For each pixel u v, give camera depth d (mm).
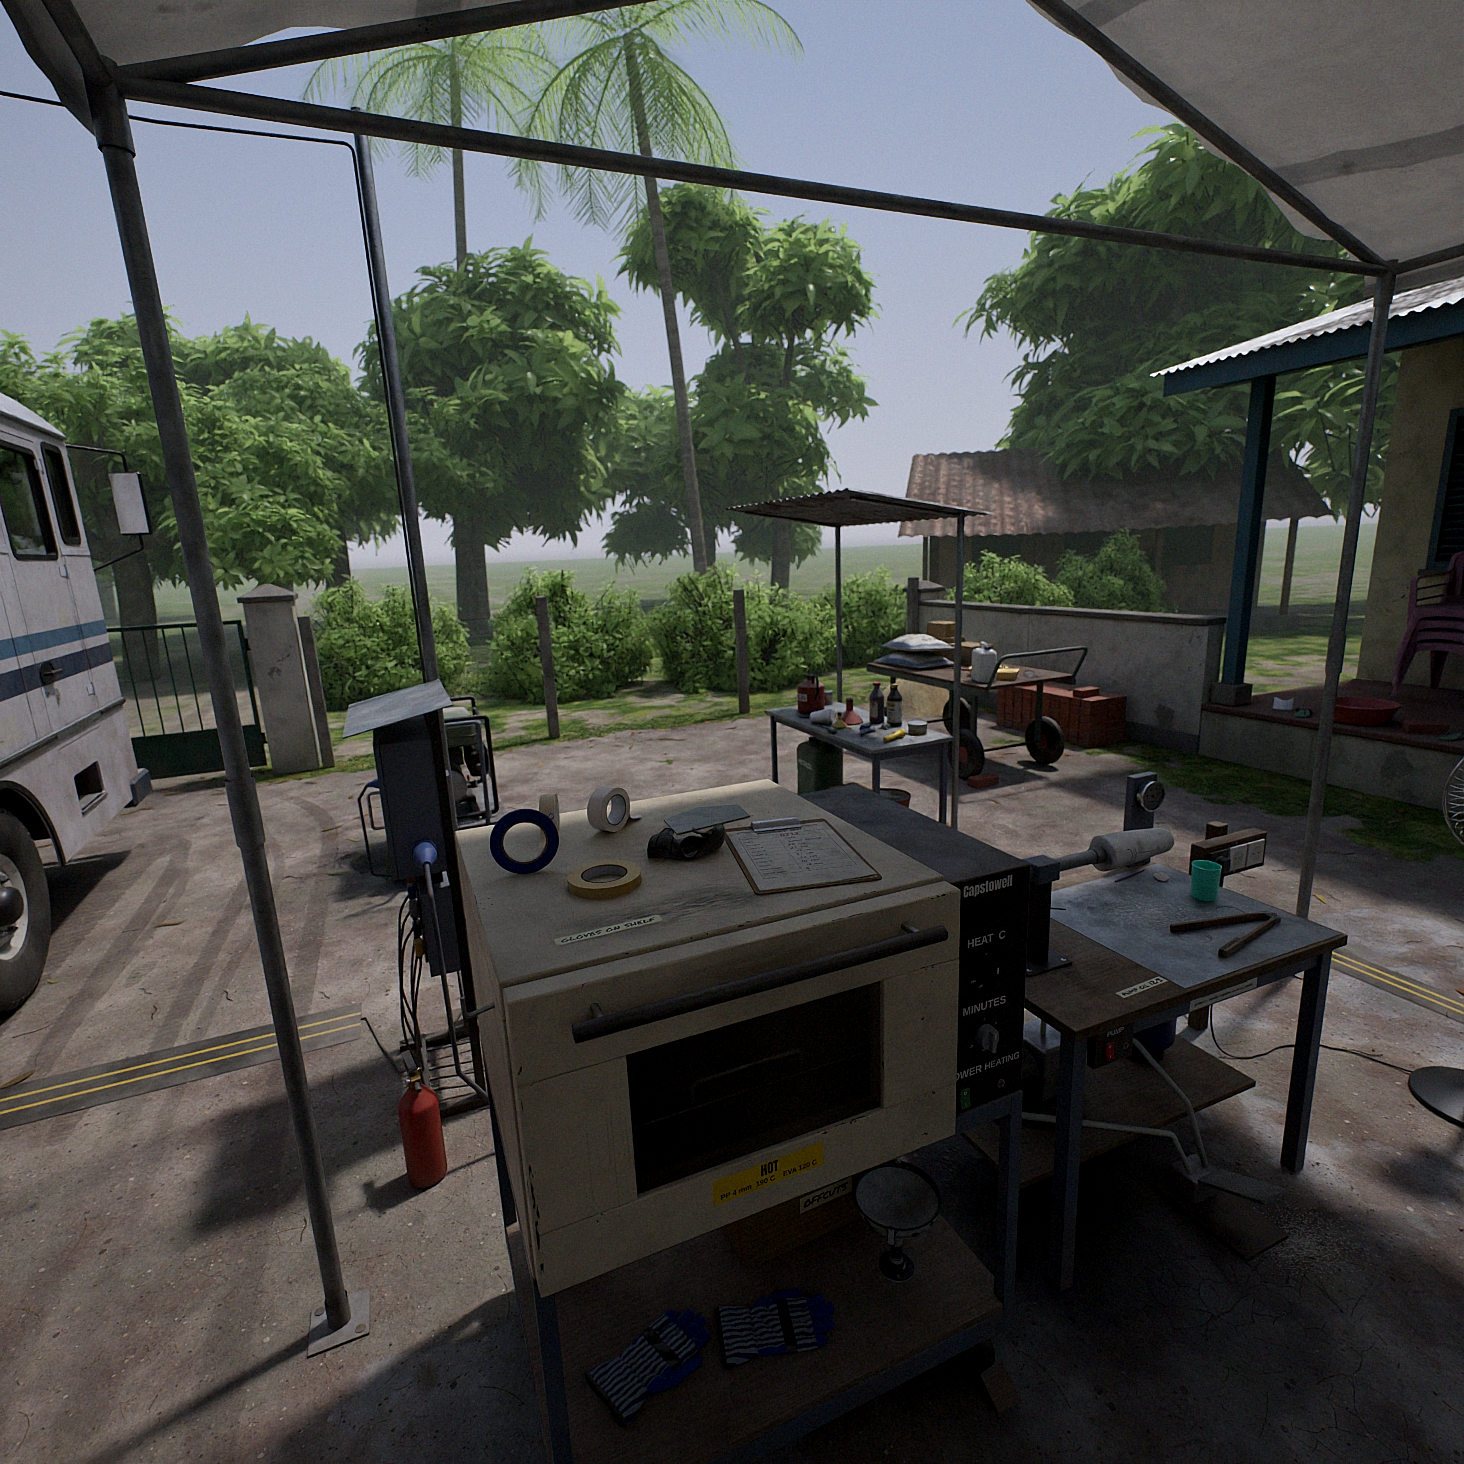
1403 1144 2330
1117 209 16013
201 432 13758
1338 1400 1664
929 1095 1408
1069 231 2145
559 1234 1161
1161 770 6016
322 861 4922
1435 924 3574
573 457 19753
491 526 20363
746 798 1863
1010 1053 1548
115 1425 1723
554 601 10432
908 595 9395
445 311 17751
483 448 16922
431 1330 1895
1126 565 13105
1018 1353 1782
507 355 18505
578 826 1722
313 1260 2100
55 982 3594
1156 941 2087
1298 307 14545
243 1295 2011
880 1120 1372
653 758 7019
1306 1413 1642
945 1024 1390
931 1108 1416
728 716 8563
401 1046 2952
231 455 13038
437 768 2392
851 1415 1671
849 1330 1638
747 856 1498
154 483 12880
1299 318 14722
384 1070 2867
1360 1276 1932
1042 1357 1772
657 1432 1466
